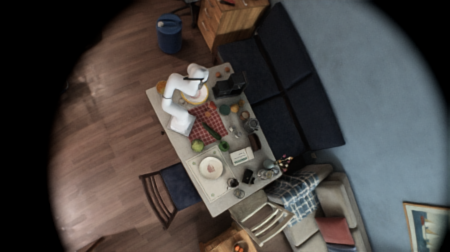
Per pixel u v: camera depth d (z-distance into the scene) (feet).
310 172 6.917
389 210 5.707
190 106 4.661
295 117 7.488
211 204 4.822
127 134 6.141
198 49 7.086
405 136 4.249
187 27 6.912
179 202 5.361
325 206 7.067
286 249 8.442
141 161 6.310
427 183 4.202
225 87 4.622
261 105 6.530
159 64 6.537
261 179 5.210
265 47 6.411
